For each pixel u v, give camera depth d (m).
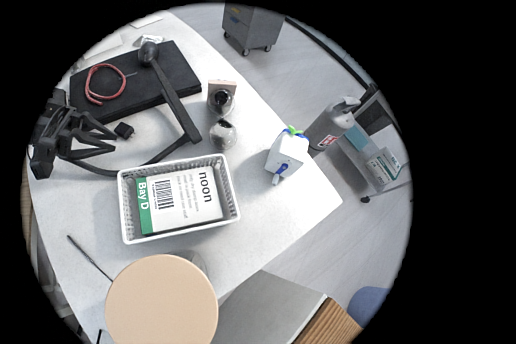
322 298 0.504
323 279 1.259
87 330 0.309
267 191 0.431
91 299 0.329
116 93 0.427
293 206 0.427
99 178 0.400
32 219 0.484
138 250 0.367
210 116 0.474
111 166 0.410
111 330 0.131
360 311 1.070
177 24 0.590
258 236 0.400
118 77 0.452
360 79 1.926
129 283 0.143
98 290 0.336
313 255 1.302
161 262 0.150
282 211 0.421
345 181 1.509
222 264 0.376
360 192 1.497
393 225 1.448
